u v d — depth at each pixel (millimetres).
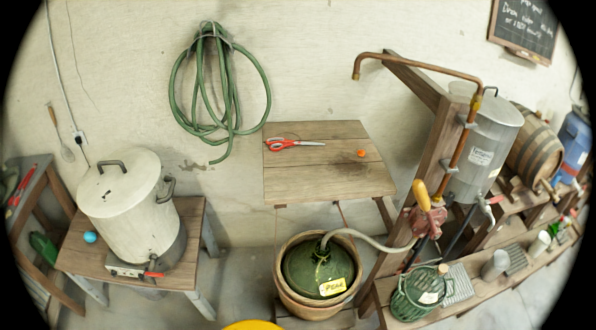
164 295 1295
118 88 908
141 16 751
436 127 616
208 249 1492
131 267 848
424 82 695
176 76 928
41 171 904
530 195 1003
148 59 862
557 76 1037
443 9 836
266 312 1300
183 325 1177
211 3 776
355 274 1167
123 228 726
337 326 1187
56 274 1057
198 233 1123
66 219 1366
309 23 866
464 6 820
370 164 900
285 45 911
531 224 1163
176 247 962
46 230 1288
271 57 934
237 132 1006
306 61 958
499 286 937
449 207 1486
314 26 875
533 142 836
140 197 734
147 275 760
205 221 1333
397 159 1318
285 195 781
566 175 1023
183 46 859
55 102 863
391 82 1044
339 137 1022
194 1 760
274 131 1044
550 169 855
